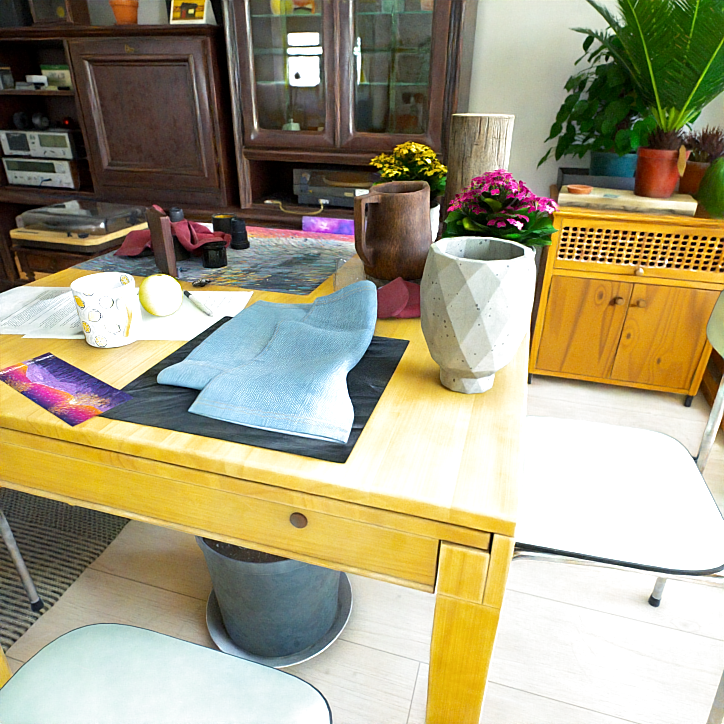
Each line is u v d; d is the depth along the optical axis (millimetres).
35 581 1292
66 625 1194
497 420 594
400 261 923
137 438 555
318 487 506
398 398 633
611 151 2136
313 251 1196
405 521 496
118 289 716
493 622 521
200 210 2402
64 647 658
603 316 1993
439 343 606
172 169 2425
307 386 597
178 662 651
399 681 1090
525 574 1336
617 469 977
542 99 2281
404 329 816
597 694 1072
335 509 515
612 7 2079
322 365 628
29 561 1346
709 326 957
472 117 868
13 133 2672
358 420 588
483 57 2275
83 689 609
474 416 600
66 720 579
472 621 529
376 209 910
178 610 1232
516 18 2182
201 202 2477
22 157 2745
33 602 1208
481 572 496
